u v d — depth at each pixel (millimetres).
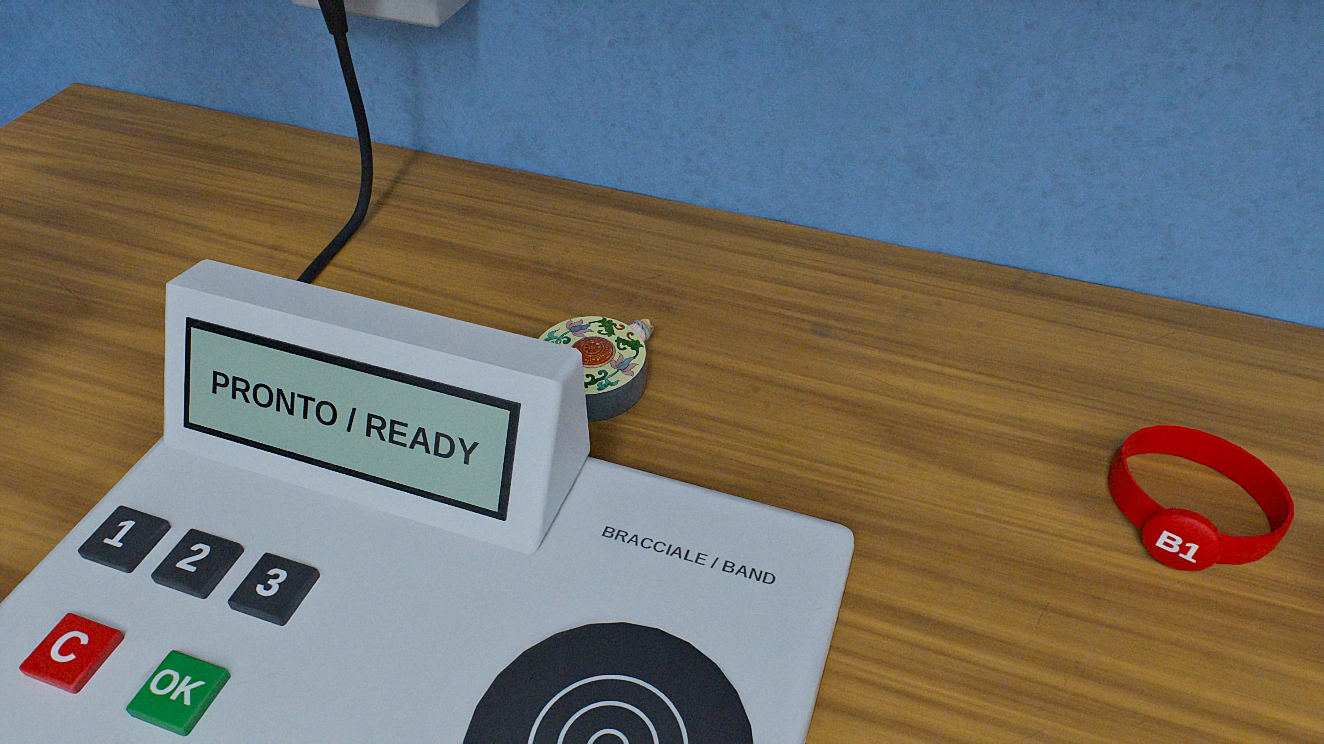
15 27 617
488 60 513
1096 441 403
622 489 342
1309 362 437
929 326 455
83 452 400
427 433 321
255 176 548
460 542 326
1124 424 410
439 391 316
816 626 303
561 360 314
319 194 535
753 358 440
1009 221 475
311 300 336
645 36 473
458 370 314
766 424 411
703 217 519
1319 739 311
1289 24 377
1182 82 404
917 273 484
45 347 446
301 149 569
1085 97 422
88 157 563
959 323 457
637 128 511
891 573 357
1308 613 344
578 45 489
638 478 346
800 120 476
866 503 380
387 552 323
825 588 313
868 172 482
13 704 285
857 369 434
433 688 288
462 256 495
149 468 350
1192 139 419
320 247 500
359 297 339
